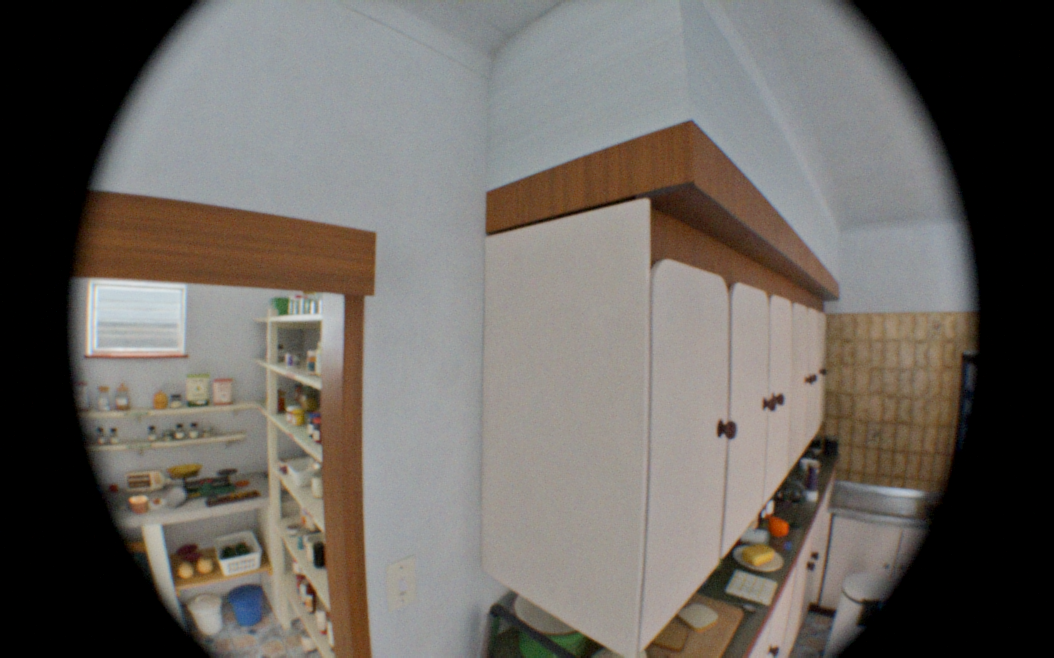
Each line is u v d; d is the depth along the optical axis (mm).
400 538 888
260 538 2547
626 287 762
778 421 1559
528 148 963
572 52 869
